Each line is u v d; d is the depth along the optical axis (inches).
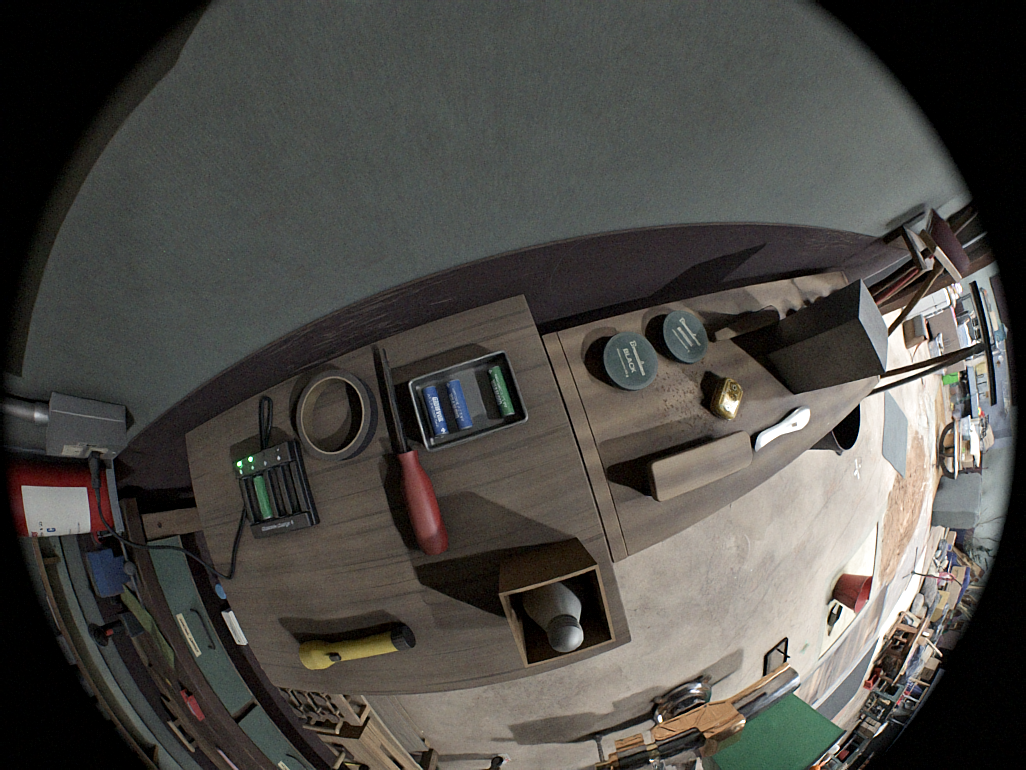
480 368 11.80
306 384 11.82
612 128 4.88
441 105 3.64
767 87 2.67
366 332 10.98
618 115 4.48
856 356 9.05
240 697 13.43
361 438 10.83
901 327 53.77
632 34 2.30
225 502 11.03
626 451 14.83
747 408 15.18
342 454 10.74
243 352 8.43
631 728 39.13
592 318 18.36
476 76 3.18
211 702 9.40
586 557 9.03
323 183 4.34
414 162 4.80
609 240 9.78
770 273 17.53
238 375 9.38
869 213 7.53
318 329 9.30
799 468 46.52
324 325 9.24
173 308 4.62
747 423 15.07
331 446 11.51
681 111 4.22
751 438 14.96
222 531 10.82
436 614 10.71
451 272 9.20
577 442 14.85
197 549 29.06
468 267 9.24
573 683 41.36
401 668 10.27
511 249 9.19
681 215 9.00
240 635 25.83
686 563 44.43
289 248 5.53
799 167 5.53
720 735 23.75
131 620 8.17
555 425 11.72
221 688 12.03
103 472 6.52
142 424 7.92
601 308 16.97
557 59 3.00
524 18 2.06
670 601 43.52
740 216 9.30
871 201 6.17
